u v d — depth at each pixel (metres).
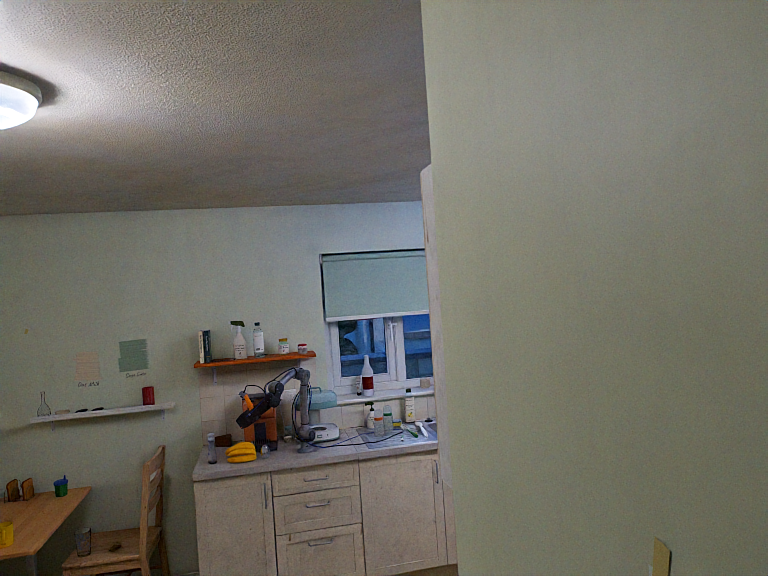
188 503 3.624
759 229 0.354
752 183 0.357
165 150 2.166
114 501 3.530
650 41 0.438
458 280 0.903
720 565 0.404
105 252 3.534
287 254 3.774
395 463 3.324
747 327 0.368
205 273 3.660
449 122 0.896
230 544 3.119
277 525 3.172
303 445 3.337
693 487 0.425
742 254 0.368
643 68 0.448
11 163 2.207
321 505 3.189
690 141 0.405
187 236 3.639
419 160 2.642
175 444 3.610
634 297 0.478
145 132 1.917
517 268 0.692
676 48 0.412
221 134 2.000
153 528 3.470
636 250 0.471
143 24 1.166
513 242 0.698
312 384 3.792
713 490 0.405
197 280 3.649
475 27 0.770
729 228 0.377
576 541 0.597
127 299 3.558
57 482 3.309
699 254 0.404
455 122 0.869
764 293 0.354
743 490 0.379
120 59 1.327
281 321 3.761
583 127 0.535
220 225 3.683
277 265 3.759
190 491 3.627
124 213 3.559
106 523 3.519
